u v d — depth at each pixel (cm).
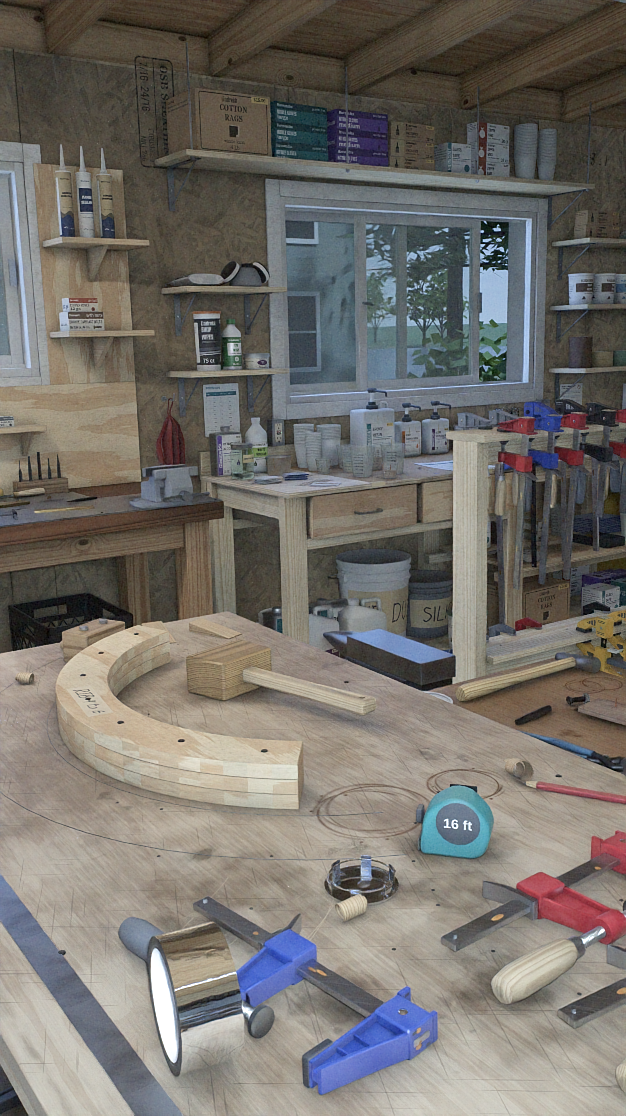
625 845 107.8
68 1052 82.8
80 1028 85.4
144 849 115.0
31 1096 79.6
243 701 161.0
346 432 439.3
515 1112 75.4
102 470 379.3
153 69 369.0
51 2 341.3
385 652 210.9
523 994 86.4
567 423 264.2
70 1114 76.2
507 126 446.8
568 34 397.3
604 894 103.7
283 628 366.0
